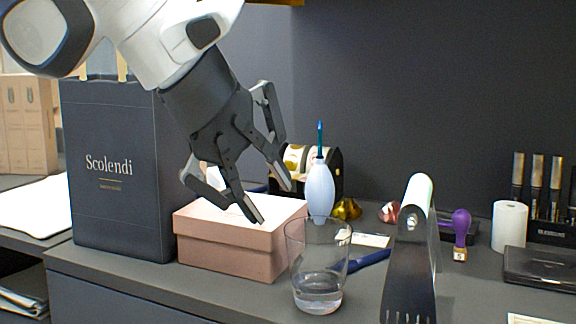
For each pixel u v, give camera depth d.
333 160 0.956
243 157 1.141
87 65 1.230
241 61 1.101
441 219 0.849
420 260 0.528
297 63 1.037
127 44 0.456
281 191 0.980
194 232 0.730
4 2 0.439
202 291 0.676
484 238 0.826
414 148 0.952
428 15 0.900
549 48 0.819
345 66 0.989
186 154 0.788
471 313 0.614
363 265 0.731
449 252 0.778
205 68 0.482
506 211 0.757
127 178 0.754
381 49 0.950
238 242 0.698
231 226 0.699
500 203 0.786
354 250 0.791
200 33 0.449
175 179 0.765
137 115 0.725
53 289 0.807
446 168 0.930
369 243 0.811
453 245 0.803
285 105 1.067
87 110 0.765
